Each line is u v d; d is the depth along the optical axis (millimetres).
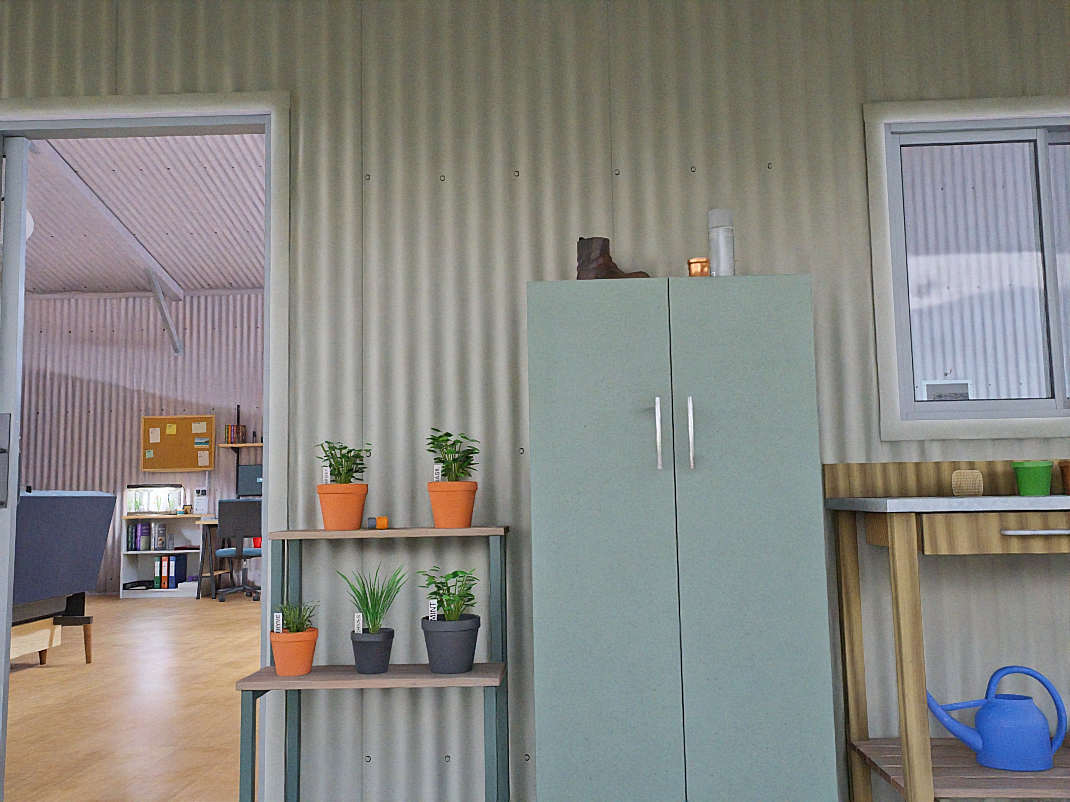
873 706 2734
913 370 2854
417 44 2982
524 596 2801
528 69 2945
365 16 2997
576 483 2389
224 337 10096
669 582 2357
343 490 2635
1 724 2879
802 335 2407
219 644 6212
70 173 7912
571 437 2401
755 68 2920
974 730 2409
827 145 2895
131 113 2974
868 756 2493
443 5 2990
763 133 2910
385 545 2819
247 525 8907
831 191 2877
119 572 9886
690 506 2374
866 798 2628
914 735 2190
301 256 2913
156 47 2994
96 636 6745
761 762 2307
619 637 2348
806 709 2315
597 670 2342
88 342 10145
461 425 2846
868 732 2715
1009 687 2726
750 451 2382
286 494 2836
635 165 2909
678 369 2409
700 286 2428
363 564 2822
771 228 2885
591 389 2411
